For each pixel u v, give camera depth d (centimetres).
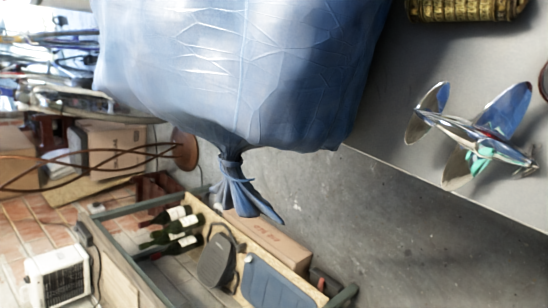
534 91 40.8
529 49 40.4
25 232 205.0
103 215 166.4
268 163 177.3
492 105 39.3
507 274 112.6
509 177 44.0
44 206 230.4
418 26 48.1
